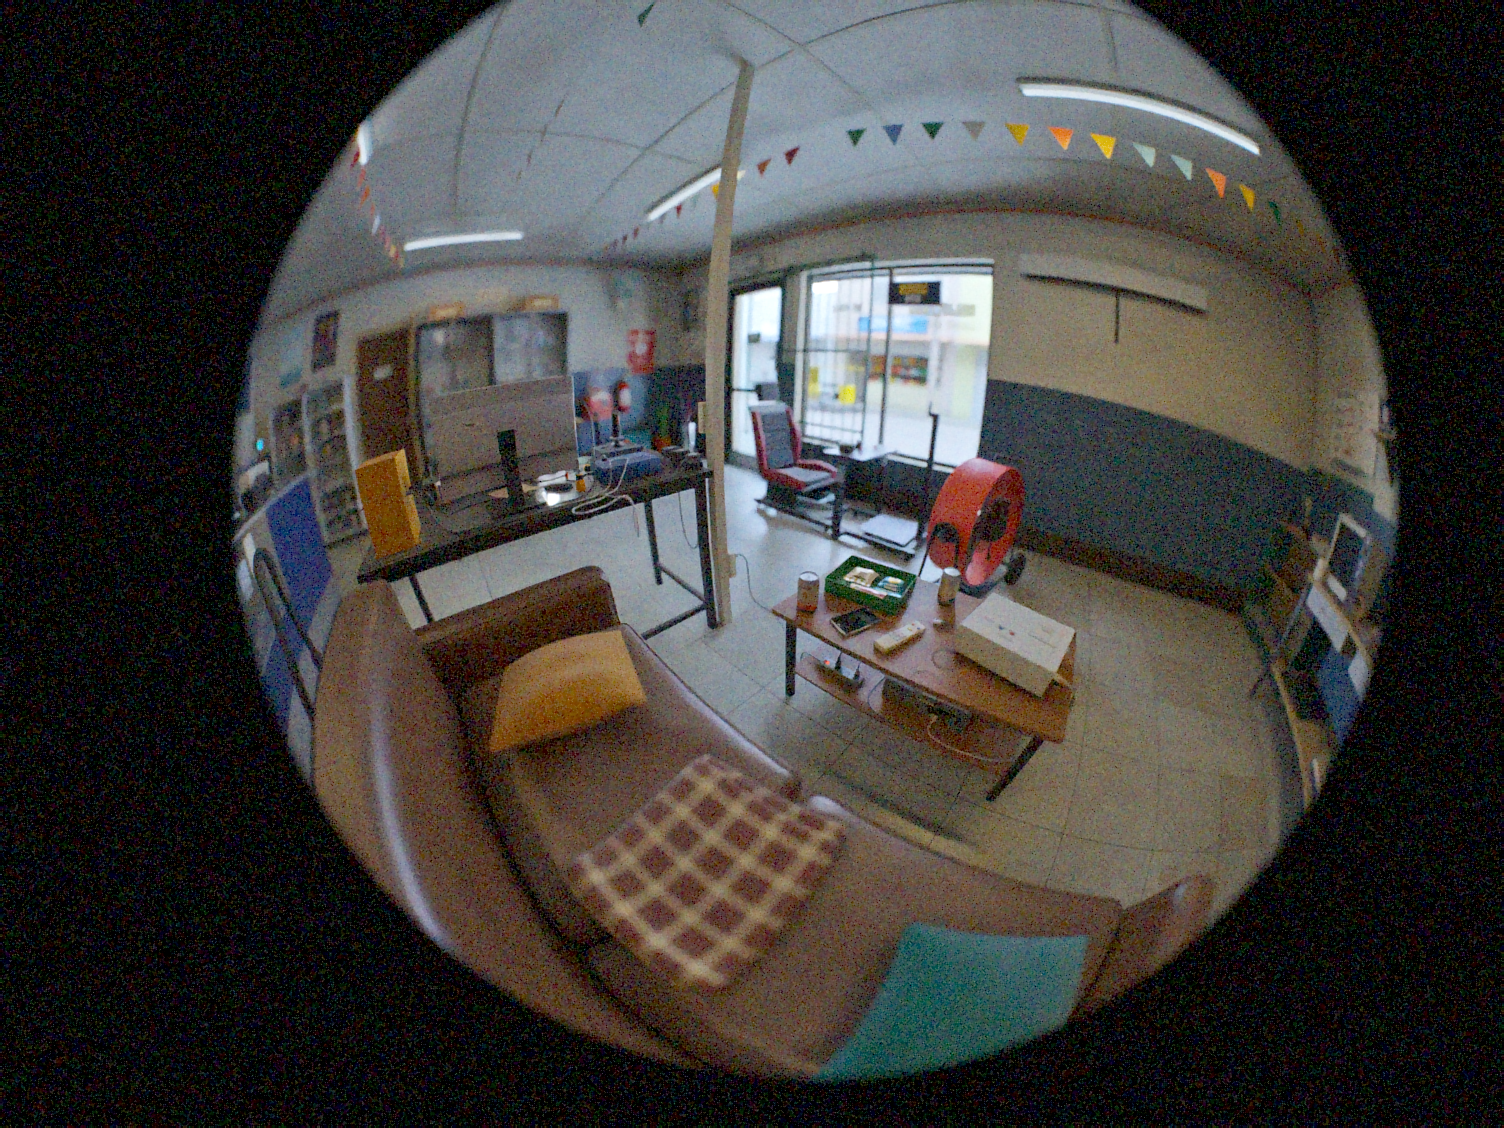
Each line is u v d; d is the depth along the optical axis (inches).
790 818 17.21
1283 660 22.34
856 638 37.67
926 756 37.42
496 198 47.89
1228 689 30.26
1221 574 53.94
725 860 13.62
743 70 29.21
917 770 35.47
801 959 7.63
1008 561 88.63
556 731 17.67
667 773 19.78
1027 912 8.27
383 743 4.73
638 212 87.29
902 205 87.34
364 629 8.70
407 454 80.51
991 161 52.60
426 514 28.47
